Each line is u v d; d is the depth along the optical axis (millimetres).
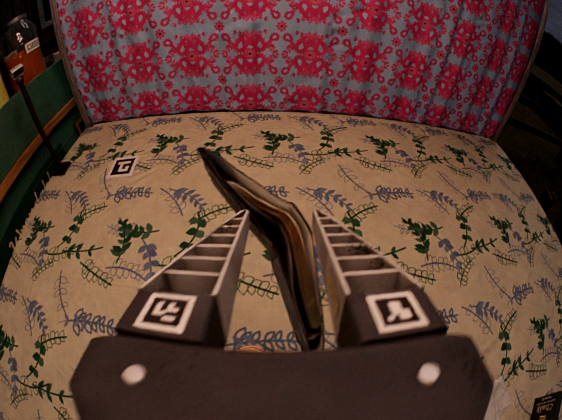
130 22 567
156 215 563
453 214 611
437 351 51
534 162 2395
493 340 377
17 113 490
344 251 127
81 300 407
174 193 610
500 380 288
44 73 576
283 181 652
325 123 845
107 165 672
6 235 487
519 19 464
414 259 519
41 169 671
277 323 427
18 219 552
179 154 707
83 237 506
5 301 348
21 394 220
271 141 760
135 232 529
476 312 427
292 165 694
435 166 741
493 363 342
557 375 255
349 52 713
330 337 412
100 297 420
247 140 759
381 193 644
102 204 575
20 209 563
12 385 222
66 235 503
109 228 530
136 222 547
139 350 53
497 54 622
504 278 477
